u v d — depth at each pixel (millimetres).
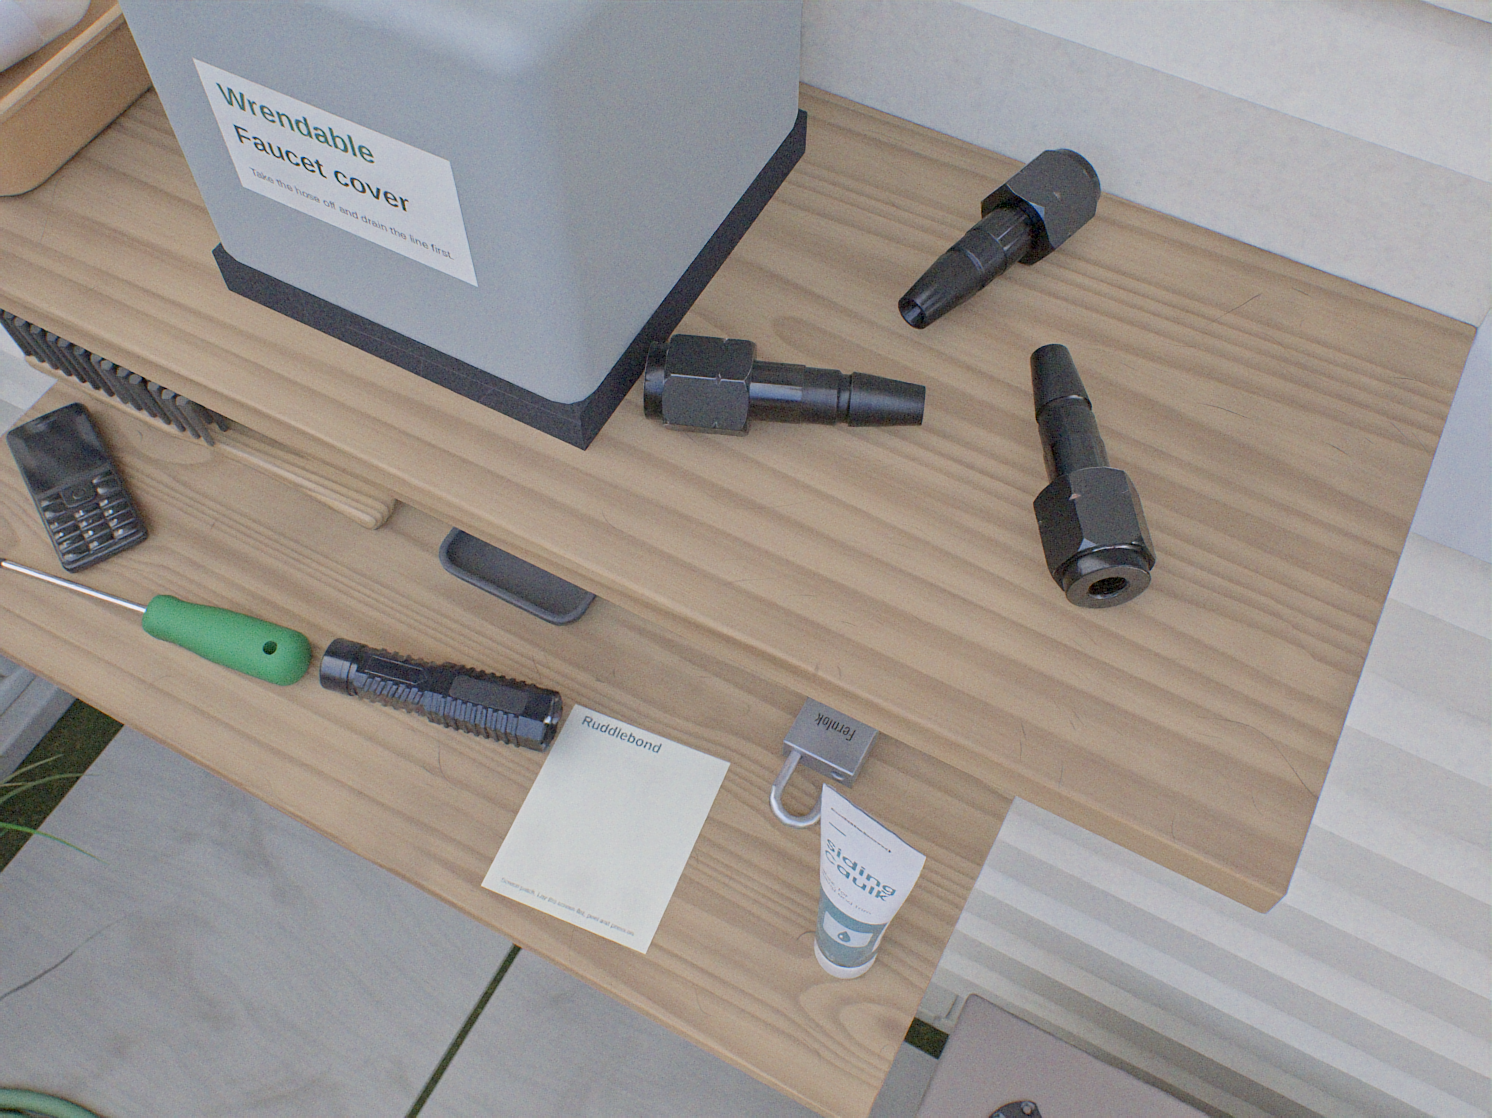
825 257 525
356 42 367
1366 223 501
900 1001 754
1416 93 461
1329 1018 1021
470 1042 1593
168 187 542
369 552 902
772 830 805
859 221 535
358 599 883
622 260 440
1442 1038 969
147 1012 1607
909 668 434
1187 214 536
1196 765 418
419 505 482
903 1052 1590
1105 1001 1217
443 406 487
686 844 799
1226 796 413
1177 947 1055
